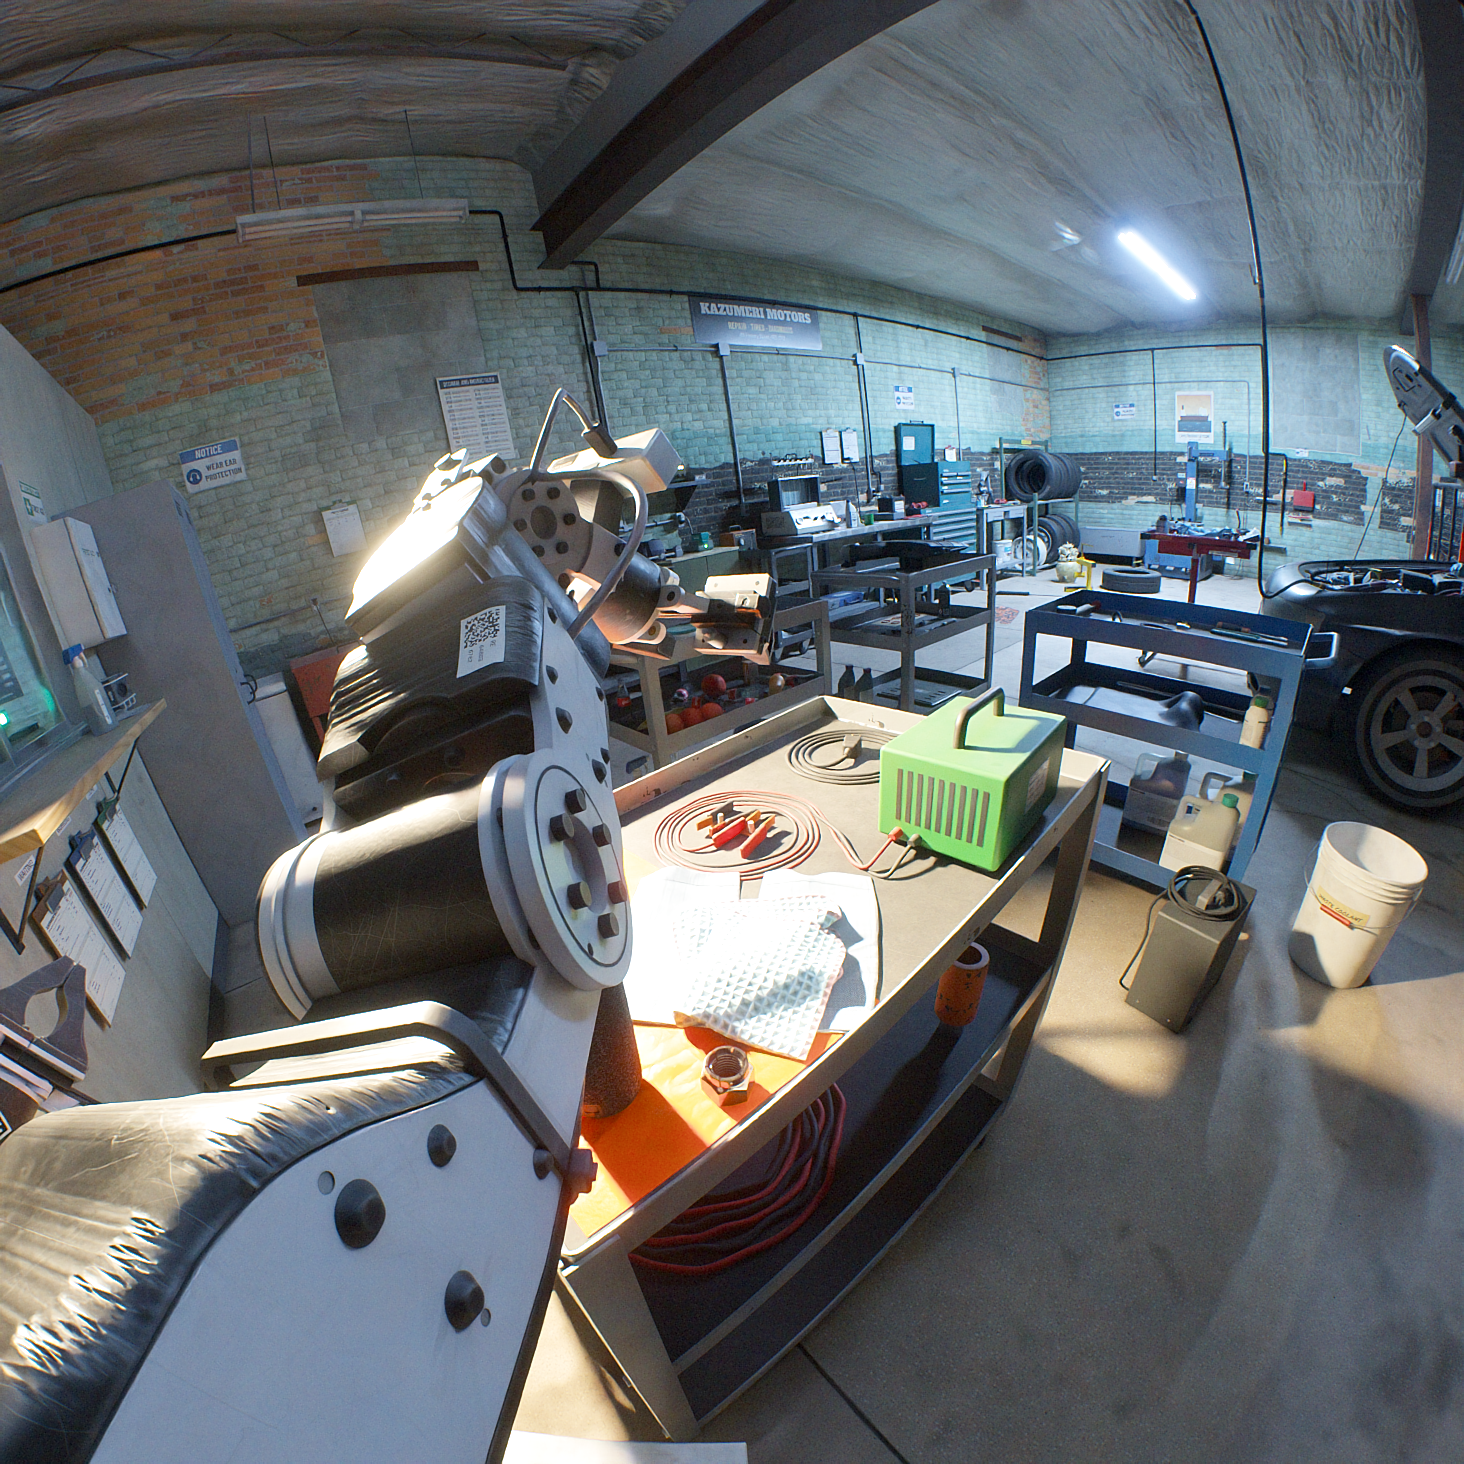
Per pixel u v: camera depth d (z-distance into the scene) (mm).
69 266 1994
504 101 2205
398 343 3076
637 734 1939
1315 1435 329
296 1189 51
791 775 882
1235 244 2354
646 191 2445
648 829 816
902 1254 912
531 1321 74
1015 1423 598
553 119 2429
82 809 1364
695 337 3964
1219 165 1579
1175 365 4948
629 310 3664
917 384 5234
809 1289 801
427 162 2688
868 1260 819
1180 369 4919
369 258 2799
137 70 1127
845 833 715
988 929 929
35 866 853
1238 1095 919
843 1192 628
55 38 817
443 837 122
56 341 2144
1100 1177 907
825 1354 791
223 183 2225
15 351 1379
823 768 883
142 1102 73
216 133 1814
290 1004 135
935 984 882
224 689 2112
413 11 1359
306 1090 63
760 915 597
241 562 3088
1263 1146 801
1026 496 6250
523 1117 91
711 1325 524
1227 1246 683
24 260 1861
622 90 2103
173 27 1054
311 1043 91
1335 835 1072
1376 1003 909
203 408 2695
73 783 923
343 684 178
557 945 114
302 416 2974
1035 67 1313
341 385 3015
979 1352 718
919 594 5508
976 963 744
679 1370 481
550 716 148
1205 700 1430
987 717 652
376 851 128
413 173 2683
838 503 4704
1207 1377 518
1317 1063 880
